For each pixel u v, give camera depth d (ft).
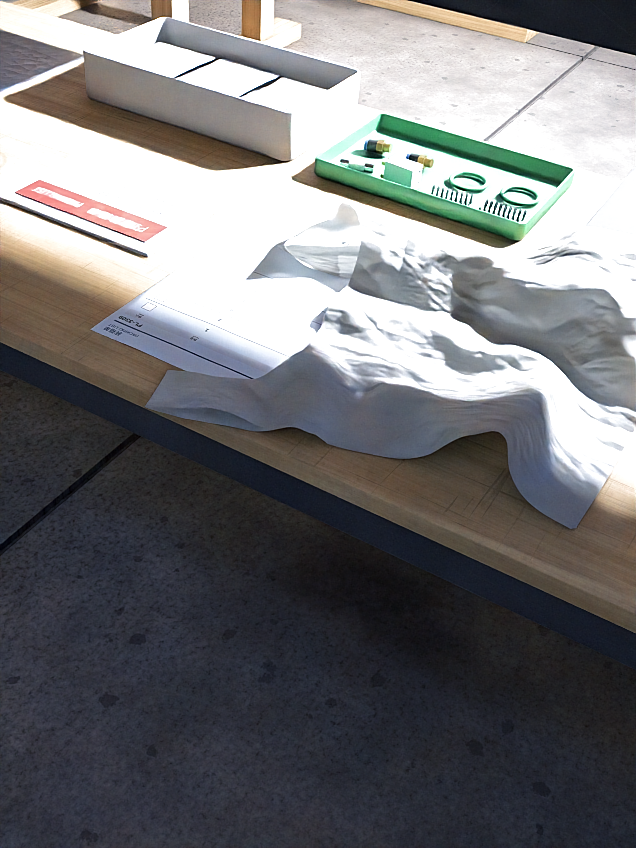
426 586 3.021
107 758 2.520
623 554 2.266
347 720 2.646
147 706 2.643
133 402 2.665
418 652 2.830
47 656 2.746
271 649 2.808
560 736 2.646
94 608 2.883
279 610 2.917
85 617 2.856
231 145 3.793
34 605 2.878
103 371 2.673
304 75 4.076
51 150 3.671
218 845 2.363
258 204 3.445
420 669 2.785
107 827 2.381
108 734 2.572
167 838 2.369
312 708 2.668
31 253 3.111
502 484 2.422
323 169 3.593
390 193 3.499
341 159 3.650
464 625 2.914
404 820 2.439
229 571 3.020
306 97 3.835
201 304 2.945
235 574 3.013
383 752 2.579
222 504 3.238
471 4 1.631
